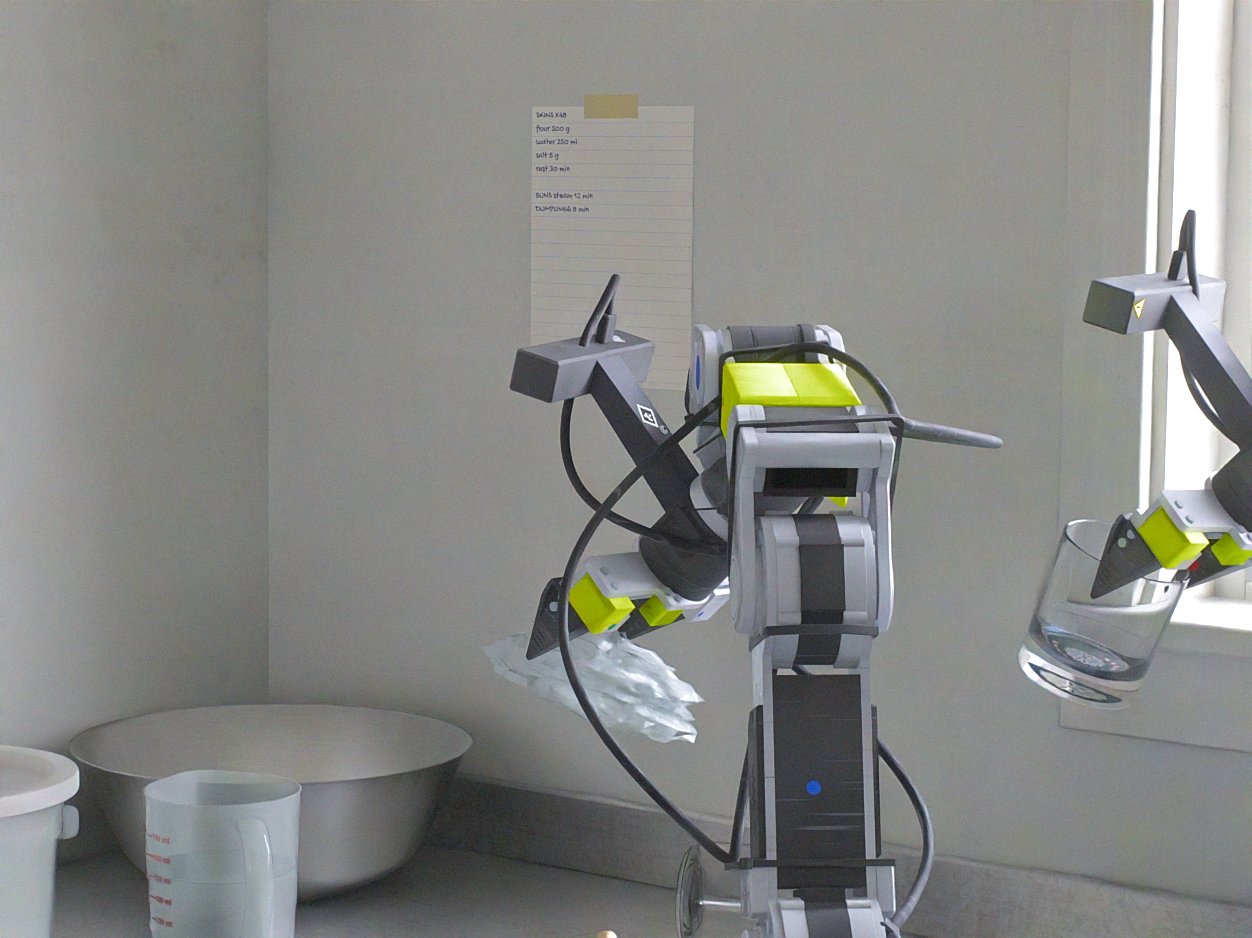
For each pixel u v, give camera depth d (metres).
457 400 2.241
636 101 2.117
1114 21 1.870
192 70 2.262
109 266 2.204
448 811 2.257
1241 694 1.856
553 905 2.086
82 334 2.185
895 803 2.033
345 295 2.302
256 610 2.365
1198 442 1.930
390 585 2.297
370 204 2.279
